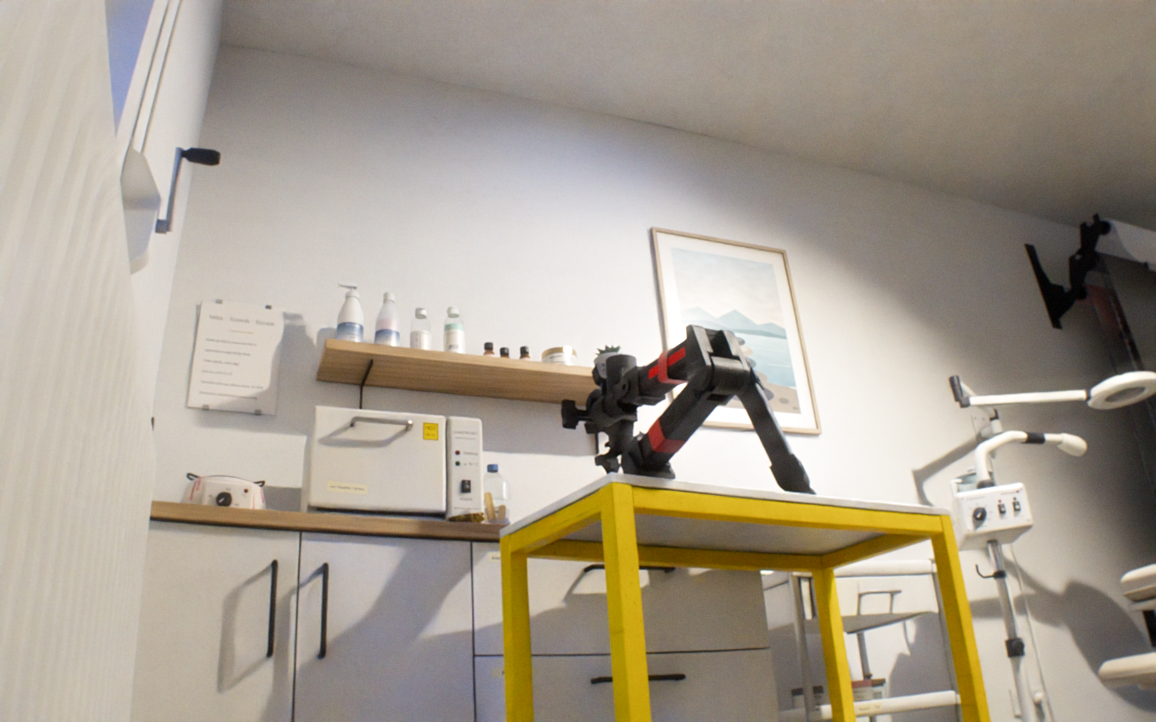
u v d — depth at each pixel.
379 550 1.588
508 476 2.297
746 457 2.573
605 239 2.775
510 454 2.328
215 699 1.374
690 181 3.024
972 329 3.193
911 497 2.717
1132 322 3.179
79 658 0.459
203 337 2.181
